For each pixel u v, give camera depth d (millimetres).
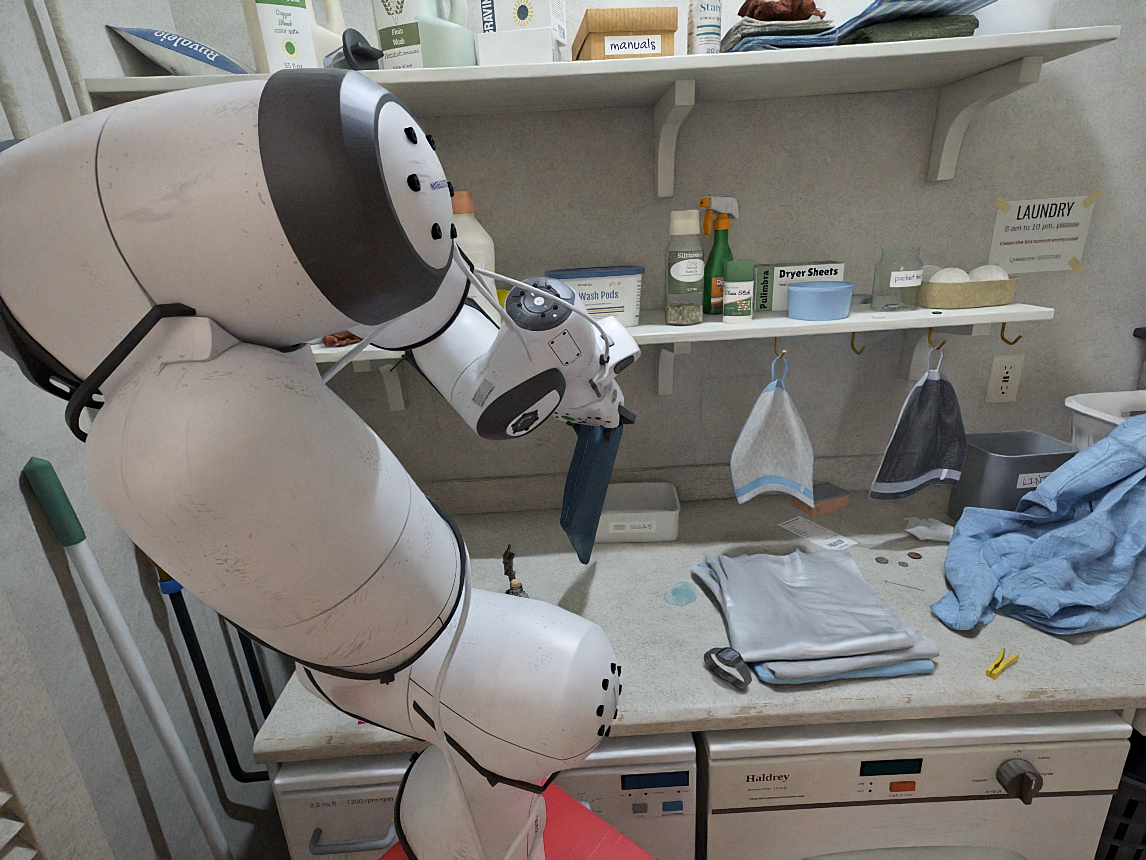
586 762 865
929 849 944
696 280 1096
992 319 1082
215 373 239
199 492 226
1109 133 1269
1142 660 921
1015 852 952
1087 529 1004
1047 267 1353
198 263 233
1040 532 1116
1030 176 1290
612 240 1300
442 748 392
